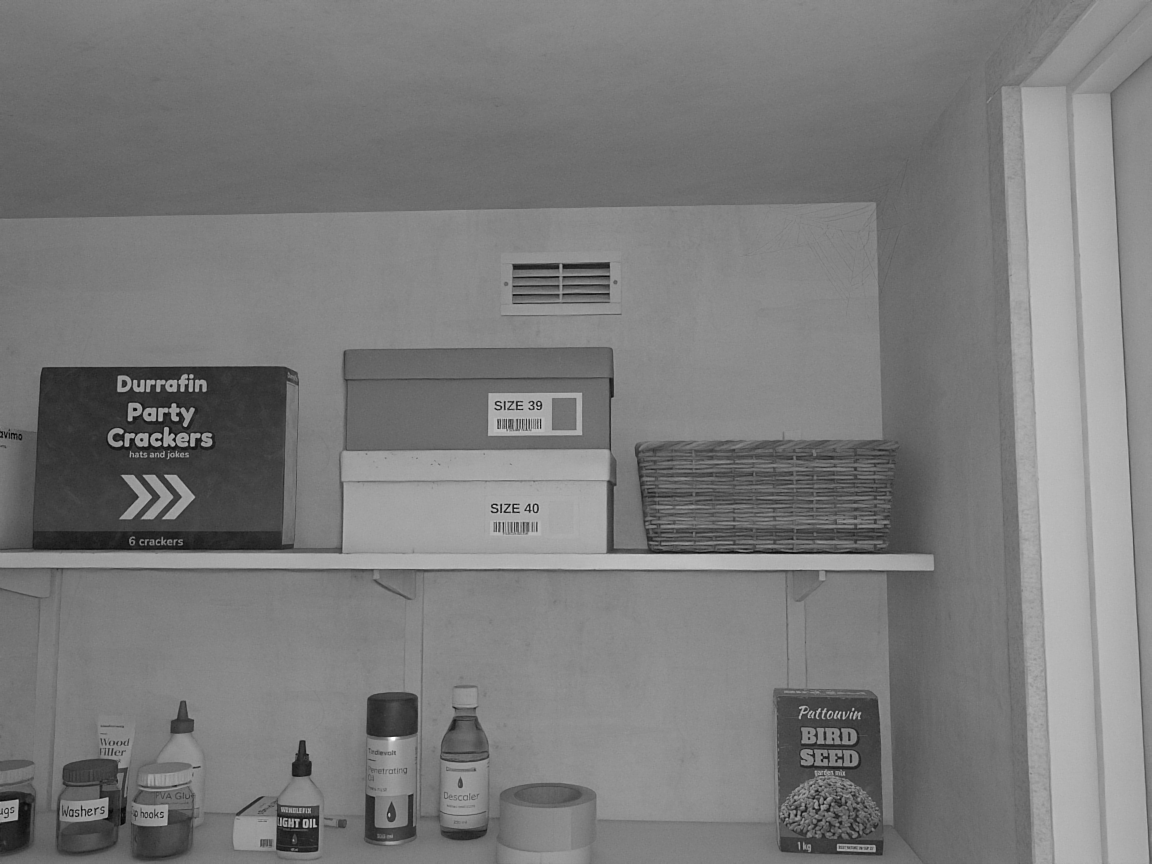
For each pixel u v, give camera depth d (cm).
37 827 133.6
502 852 118.2
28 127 116.0
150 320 148.1
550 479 118.6
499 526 119.0
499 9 89.3
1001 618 94.4
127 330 148.2
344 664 141.7
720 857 121.7
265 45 96.0
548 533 118.5
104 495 133.5
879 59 98.9
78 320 148.8
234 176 132.5
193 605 143.8
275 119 113.7
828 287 142.4
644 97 107.8
